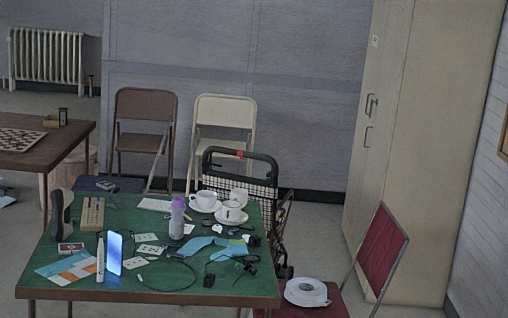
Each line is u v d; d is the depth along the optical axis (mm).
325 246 4285
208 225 2666
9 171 5046
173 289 2179
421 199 3454
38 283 2137
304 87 4732
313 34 4621
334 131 4843
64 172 4279
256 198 3244
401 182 3423
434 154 3377
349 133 4848
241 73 4696
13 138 3494
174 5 4551
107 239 2229
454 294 3503
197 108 4547
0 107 6735
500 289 2941
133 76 4703
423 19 3164
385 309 3592
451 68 3239
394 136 3345
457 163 3393
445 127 3333
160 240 2519
